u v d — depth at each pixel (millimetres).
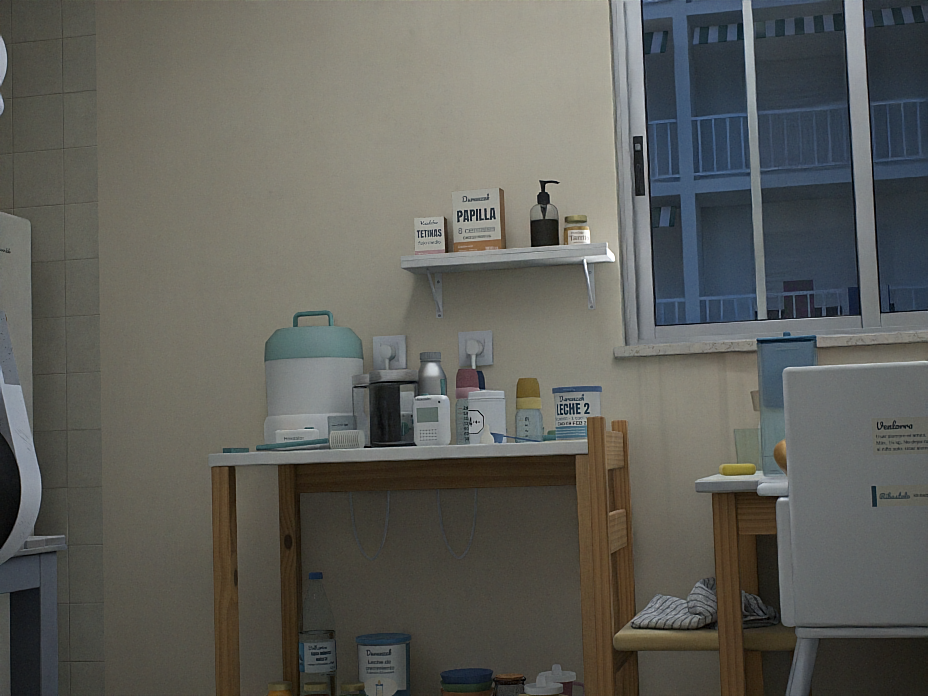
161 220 3764
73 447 3780
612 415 3456
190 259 3738
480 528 3513
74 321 3803
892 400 1950
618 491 2996
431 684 3516
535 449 2995
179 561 3689
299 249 3670
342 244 3644
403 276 3601
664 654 3391
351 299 3629
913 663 3261
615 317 3470
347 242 3641
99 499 3753
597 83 3518
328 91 3680
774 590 3342
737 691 2505
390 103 3639
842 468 1959
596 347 3476
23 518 1287
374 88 3651
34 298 3835
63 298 3815
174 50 3787
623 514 2945
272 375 3371
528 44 3565
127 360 3760
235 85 3741
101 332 3783
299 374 3328
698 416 3409
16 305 3539
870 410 1956
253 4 3744
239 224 3712
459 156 3588
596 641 2648
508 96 3568
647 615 2763
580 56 3533
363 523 3583
